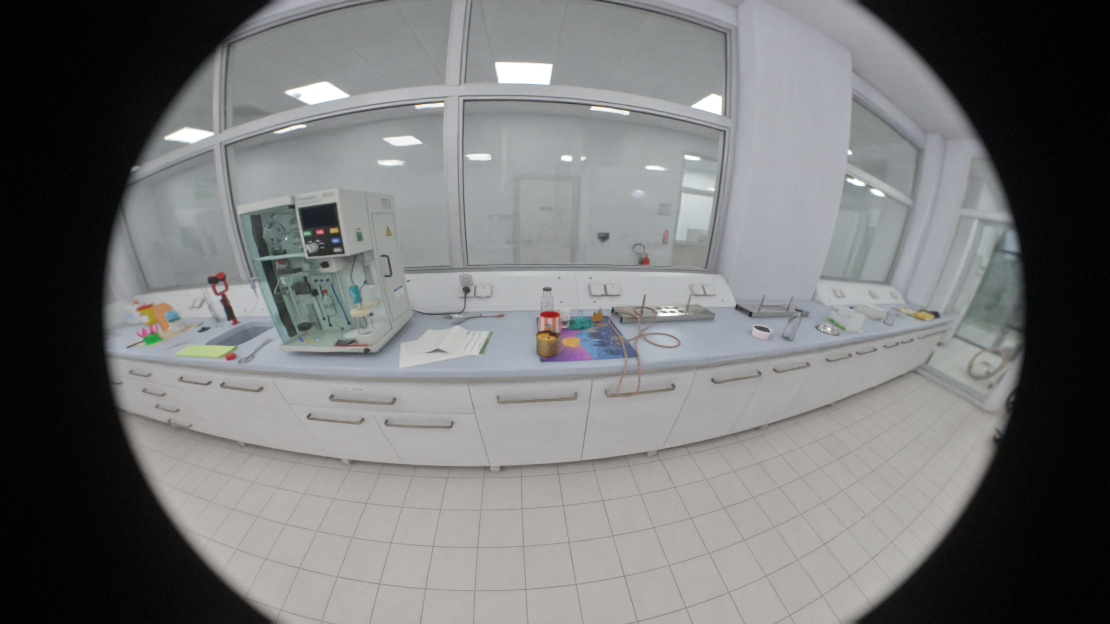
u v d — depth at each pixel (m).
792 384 1.184
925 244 1.721
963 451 0.782
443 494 1.043
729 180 1.411
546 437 1.045
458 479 1.143
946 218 1.422
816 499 0.893
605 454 1.170
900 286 1.982
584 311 1.340
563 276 1.440
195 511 0.503
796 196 1.341
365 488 0.985
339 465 1.077
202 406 0.751
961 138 0.986
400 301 1.002
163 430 0.797
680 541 0.833
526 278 1.407
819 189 1.332
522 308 1.321
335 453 0.975
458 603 0.566
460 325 1.122
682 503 1.025
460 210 1.325
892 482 0.825
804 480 1.024
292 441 0.914
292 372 0.710
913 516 0.588
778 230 1.439
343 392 0.815
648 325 1.161
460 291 1.304
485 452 1.051
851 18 0.570
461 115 1.091
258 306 1.111
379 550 0.706
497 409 0.933
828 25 0.706
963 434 0.907
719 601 0.550
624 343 1.002
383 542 0.745
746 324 1.223
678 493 1.084
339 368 0.734
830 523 0.743
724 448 1.347
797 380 1.177
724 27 0.923
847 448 1.162
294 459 1.025
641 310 1.258
